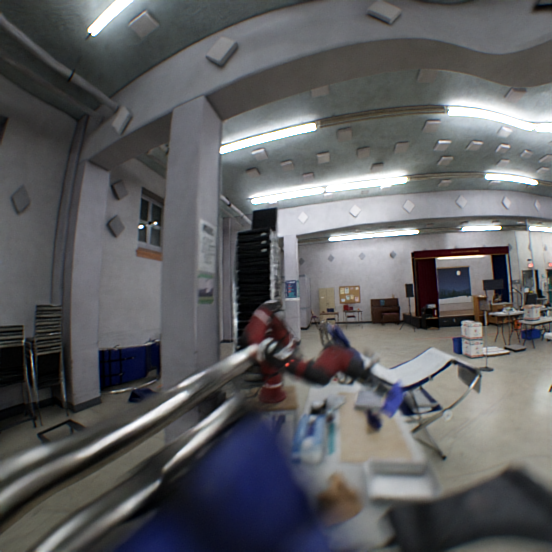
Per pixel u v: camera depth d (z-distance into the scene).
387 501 0.585
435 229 9.669
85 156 2.706
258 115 3.503
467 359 4.039
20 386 1.899
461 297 10.067
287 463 0.212
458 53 1.442
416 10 1.448
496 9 1.190
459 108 2.856
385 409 0.738
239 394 0.222
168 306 1.957
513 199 5.245
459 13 1.292
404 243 11.165
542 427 1.307
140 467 0.108
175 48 2.220
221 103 2.212
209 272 2.114
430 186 5.840
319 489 0.692
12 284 1.942
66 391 2.461
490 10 1.204
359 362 0.822
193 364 1.831
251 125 3.724
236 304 2.362
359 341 6.983
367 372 0.802
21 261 2.104
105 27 1.533
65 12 1.240
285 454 0.217
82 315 2.662
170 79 2.253
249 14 1.943
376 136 3.991
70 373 2.432
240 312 2.370
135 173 4.257
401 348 5.650
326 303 11.727
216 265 2.251
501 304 6.947
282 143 4.243
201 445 0.152
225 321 7.772
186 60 2.209
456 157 4.347
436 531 0.265
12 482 0.058
